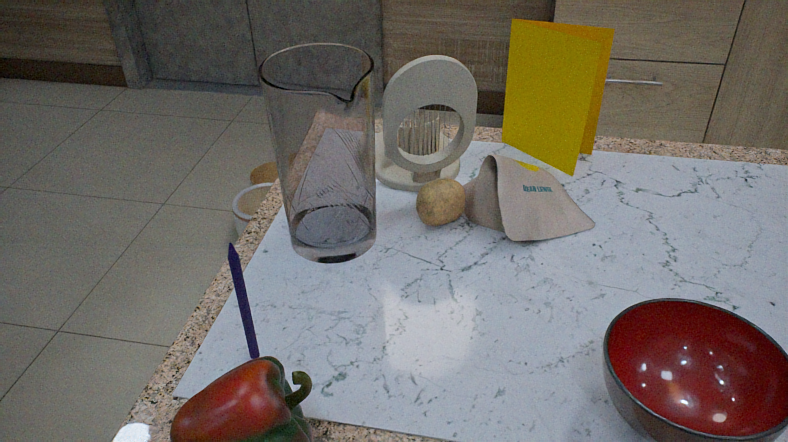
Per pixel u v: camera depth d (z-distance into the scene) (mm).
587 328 547
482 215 655
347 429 477
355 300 581
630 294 578
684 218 663
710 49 1912
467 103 646
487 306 571
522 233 621
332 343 541
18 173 2466
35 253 2086
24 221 2224
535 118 739
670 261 611
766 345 456
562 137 722
